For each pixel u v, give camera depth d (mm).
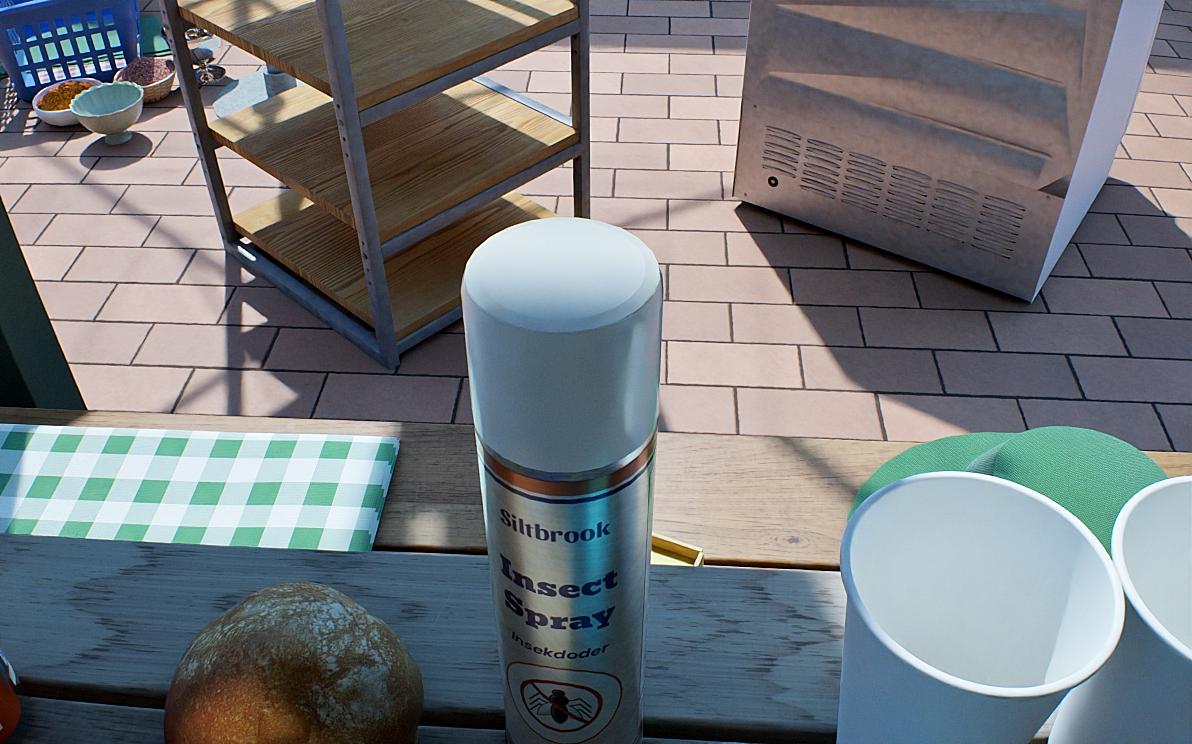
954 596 399
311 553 502
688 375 1709
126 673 453
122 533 873
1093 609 342
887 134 1798
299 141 1774
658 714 438
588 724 382
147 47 2639
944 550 387
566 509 303
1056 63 1561
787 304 1848
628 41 2657
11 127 2364
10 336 1012
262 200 2111
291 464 927
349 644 398
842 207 1937
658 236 2009
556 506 302
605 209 2080
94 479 920
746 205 2087
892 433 1607
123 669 455
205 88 2482
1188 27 2774
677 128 2322
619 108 2393
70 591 486
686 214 2065
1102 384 1687
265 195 2125
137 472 926
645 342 276
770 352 1751
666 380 1701
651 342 280
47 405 1084
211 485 914
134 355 1756
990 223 1778
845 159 1878
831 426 1619
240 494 905
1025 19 1553
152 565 498
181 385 1700
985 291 1872
